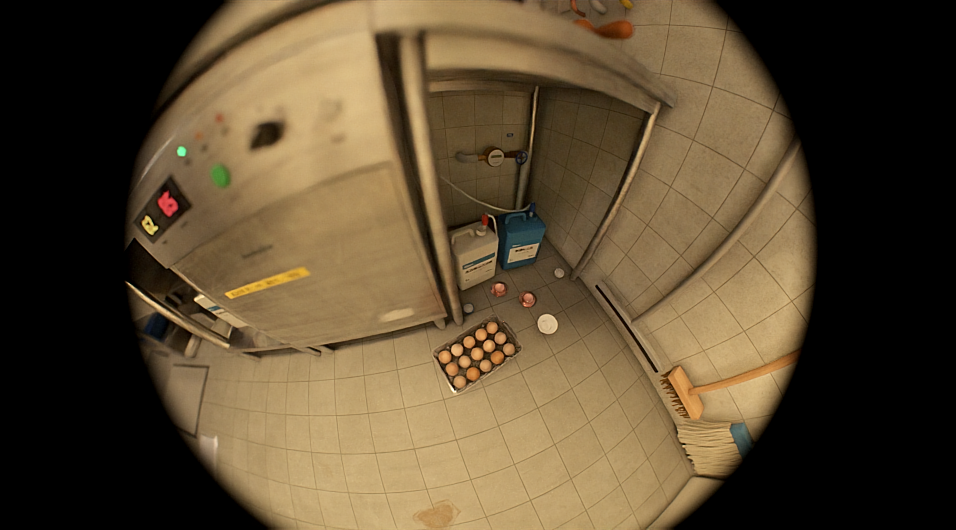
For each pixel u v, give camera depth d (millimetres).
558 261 908
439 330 678
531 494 234
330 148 149
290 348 552
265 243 188
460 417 444
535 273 862
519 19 102
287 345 410
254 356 440
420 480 279
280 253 212
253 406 301
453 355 574
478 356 548
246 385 352
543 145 814
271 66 63
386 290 371
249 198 129
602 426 354
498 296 783
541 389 494
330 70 96
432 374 553
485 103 685
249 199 130
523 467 307
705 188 222
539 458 322
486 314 724
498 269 890
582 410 414
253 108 77
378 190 220
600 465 255
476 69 331
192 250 100
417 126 188
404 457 333
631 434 298
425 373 555
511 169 988
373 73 115
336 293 324
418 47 123
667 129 268
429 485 269
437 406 471
